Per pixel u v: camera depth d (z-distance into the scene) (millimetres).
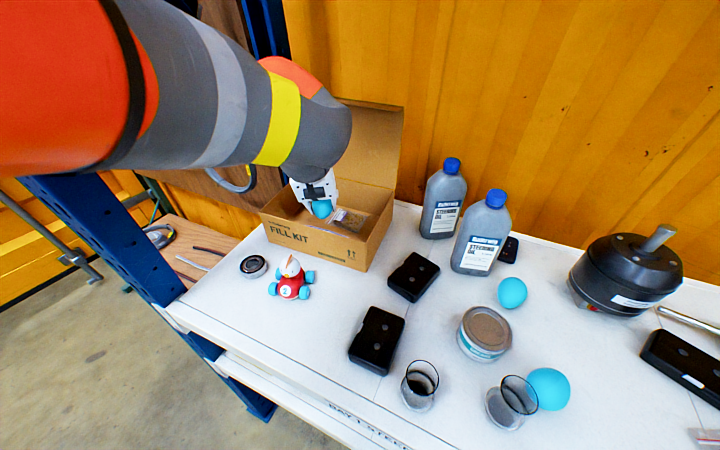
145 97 162
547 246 771
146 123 172
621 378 528
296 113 309
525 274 700
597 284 570
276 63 378
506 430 466
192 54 205
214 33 243
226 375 903
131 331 1564
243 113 257
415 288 634
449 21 652
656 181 678
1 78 104
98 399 1331
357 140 745
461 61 692
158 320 1609
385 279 689
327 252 706
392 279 653
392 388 509
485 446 450
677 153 634
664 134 627
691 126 600
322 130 353
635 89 624
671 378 527
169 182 1524
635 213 740
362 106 657
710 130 594
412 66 774
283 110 297
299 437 1208
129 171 1776
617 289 544
